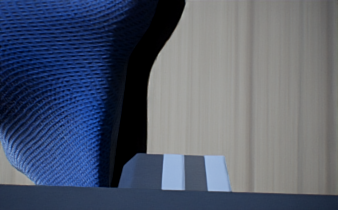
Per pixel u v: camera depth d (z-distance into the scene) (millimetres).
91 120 235
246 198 87
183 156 150
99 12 236
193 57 227
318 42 194
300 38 199
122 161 247
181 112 229
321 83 192
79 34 237
